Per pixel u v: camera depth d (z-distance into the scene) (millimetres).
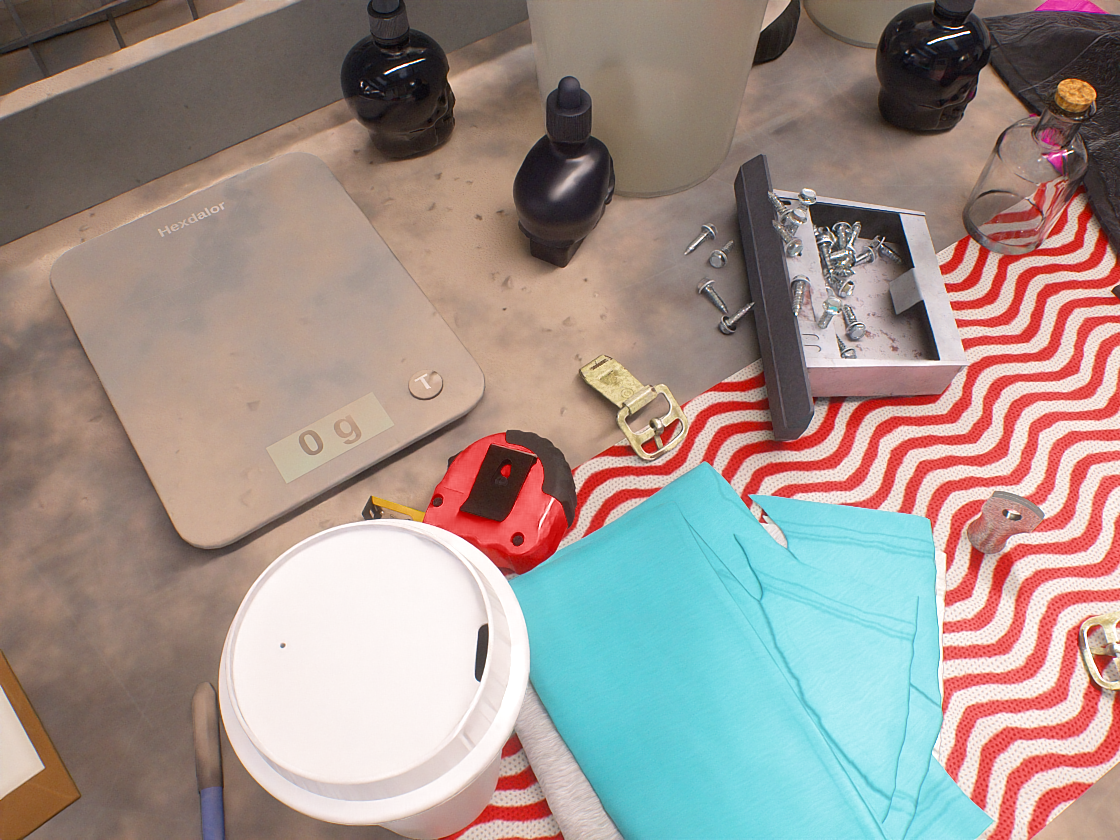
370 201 603
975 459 507
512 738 435
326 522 491
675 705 417
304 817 419
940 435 515
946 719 439
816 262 528
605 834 393
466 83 657
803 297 506
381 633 297
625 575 447
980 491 497
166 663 454
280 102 623
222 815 415
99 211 599
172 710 443
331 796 278
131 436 496
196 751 427
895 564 470
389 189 608
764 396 527
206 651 457
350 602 302
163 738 436
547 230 538
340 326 531
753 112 642
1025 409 523
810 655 435
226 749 434
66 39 714
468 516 458
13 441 516
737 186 578
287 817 419
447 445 513
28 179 563
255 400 507
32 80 691
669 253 580
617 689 420
